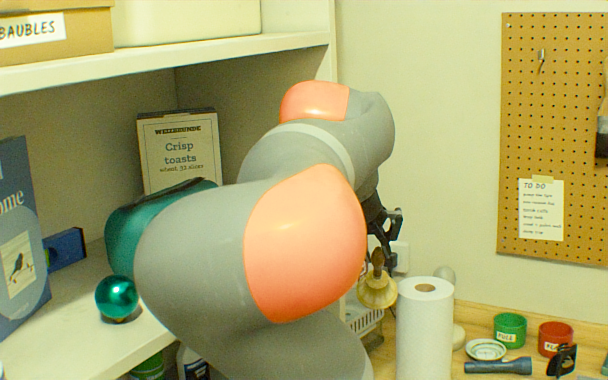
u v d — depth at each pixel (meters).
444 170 1.596
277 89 1.139
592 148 1.370
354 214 0.568
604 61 1.311
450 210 1.614
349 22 1.630
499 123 1.492
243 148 1.212
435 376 1.335
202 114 1.099
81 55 0.721
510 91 1.437
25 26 0.650
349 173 0.751
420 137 1.608
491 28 1.445
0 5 0.616
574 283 1.488
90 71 0.637
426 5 1.513
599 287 1.457
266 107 1.161
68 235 0.996
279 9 1.095
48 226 1.031
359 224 0.570
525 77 1.410
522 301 1.570
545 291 1.532
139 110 1.188
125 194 1.177
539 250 1.492
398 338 1.359
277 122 1.156
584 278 1.472
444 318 1.307
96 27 0.735
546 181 1.442
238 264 0.526
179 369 1.180
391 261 1.677
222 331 0.579
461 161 1.566
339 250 0.537
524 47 1.395
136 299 0.790
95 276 0.954
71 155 1.060
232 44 0.836
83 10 0.715
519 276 1.559
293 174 0.601
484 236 1.582
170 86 1.254
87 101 1.078
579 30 1.322
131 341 0.753
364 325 1.487
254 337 0.616
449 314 1.316
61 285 0.924
